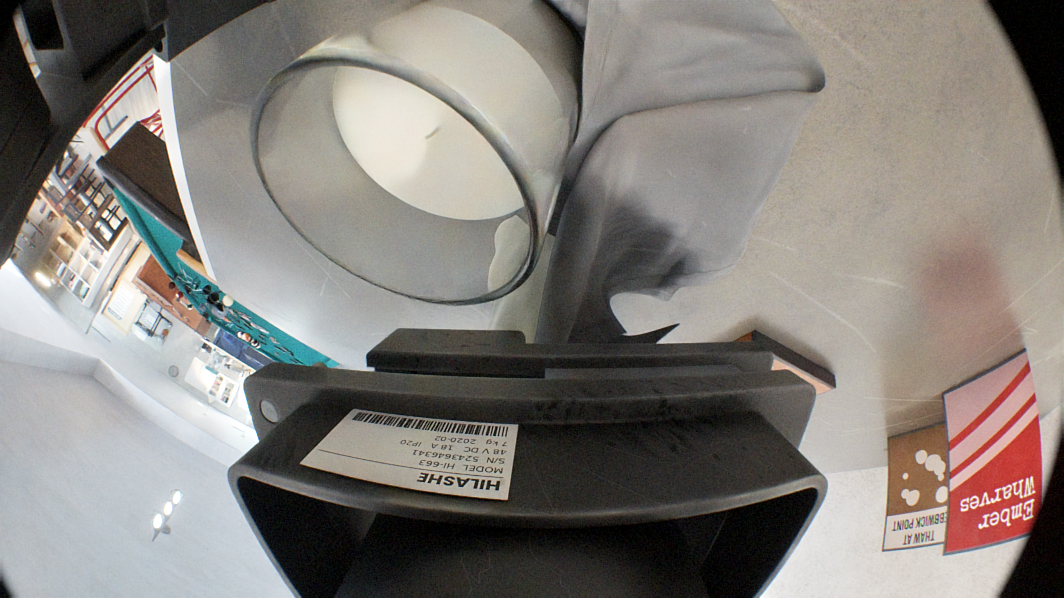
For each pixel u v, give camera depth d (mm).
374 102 88
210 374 6683
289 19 104
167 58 60
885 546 200
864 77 57
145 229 972
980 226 50
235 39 112
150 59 801
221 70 131
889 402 215
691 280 177
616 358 62
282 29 109
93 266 3263
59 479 574
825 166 96
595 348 66
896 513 212
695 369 60
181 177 256
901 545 173
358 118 93
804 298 164
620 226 167
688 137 106
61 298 2773
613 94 107
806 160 100
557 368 63
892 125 62
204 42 111
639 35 82
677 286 187
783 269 154
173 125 183
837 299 151
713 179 119
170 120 177
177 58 119
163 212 701
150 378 4578
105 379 2313
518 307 166
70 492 599
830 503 594
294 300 470
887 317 138
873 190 89
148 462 1751
